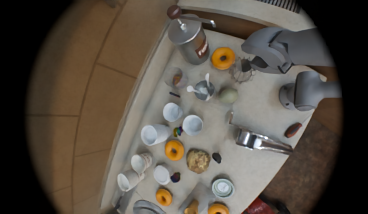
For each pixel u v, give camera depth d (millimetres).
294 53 151
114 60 362
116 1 254
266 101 399
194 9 408
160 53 500
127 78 449
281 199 1006
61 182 362
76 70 274
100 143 484
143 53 447
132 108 535
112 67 370
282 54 178
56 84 242
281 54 178
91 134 422
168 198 525
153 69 519
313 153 901
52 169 312
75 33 222
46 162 285
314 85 227
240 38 468
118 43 340
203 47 403
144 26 380
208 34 491
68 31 205
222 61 435
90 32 252
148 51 462
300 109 278
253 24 347
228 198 444
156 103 599
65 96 279
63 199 392
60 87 255
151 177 608
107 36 298
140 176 568
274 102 387
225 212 414
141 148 637
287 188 992
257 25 341
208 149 487
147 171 620
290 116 362
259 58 266
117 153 594
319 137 881
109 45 319
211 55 486
